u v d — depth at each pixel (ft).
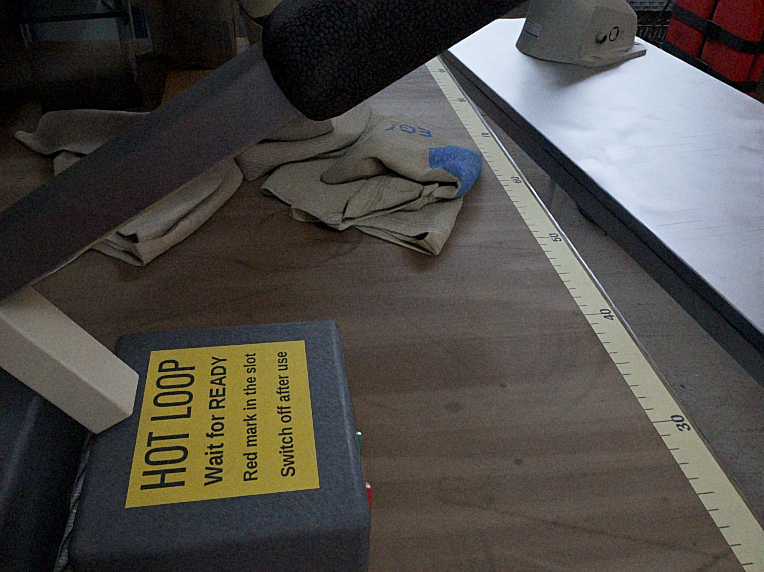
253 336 0.740
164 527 0.546
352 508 0.569
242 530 0.549
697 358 5.860
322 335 0.747
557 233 1.790
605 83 3.260
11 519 0.567
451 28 0.408
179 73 2.351
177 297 1.501
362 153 1.821
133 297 1.494
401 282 1.583
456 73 3.527
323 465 0.603
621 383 1.339
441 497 1.104
